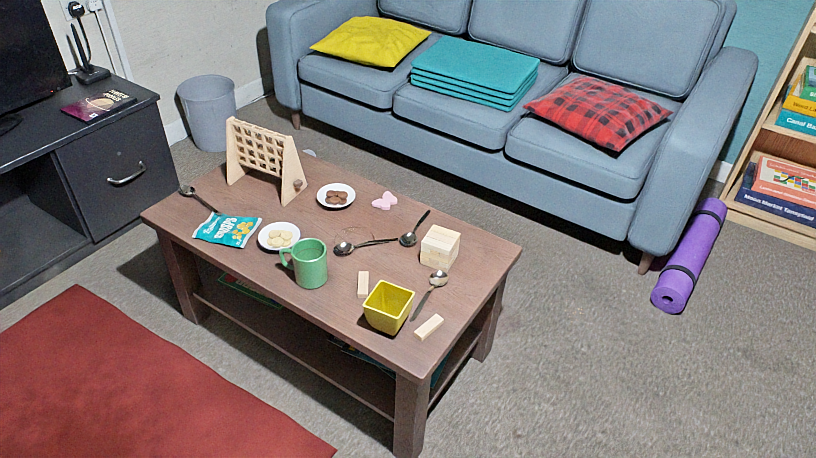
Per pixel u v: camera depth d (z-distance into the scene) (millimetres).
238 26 2688
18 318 1826
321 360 1580
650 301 1982
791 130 2026
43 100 1918
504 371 1742
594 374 1746
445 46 2237
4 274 1861
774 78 2223
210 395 1636
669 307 1925
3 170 1641
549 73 2317
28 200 2132
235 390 1649
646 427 1618
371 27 2363
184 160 2513
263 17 2797
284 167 1546
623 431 1606
